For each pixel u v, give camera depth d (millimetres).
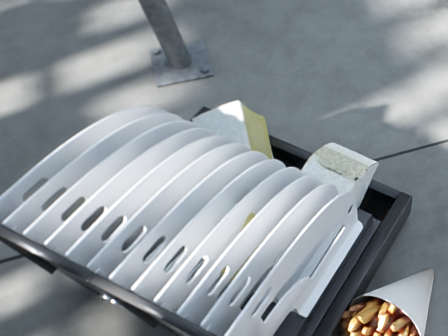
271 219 628
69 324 772
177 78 1037
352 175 779
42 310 779
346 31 1156
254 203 631
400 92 1071
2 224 583
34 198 575
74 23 1103
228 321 567
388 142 999
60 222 587
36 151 927
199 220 586
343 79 1078
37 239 566
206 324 520
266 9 1174
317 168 779
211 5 1167
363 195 843
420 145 1002
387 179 954
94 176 605
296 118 1013
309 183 692
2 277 801
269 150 870
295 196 666
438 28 1185
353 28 1163
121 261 581
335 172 775
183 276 550
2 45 1054
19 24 1089
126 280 556
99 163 608
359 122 1020
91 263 538
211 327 531
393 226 812
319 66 1092
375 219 818
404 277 853
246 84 1050
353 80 1079
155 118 699
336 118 1021
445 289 848
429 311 826
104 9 1133
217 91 1034
